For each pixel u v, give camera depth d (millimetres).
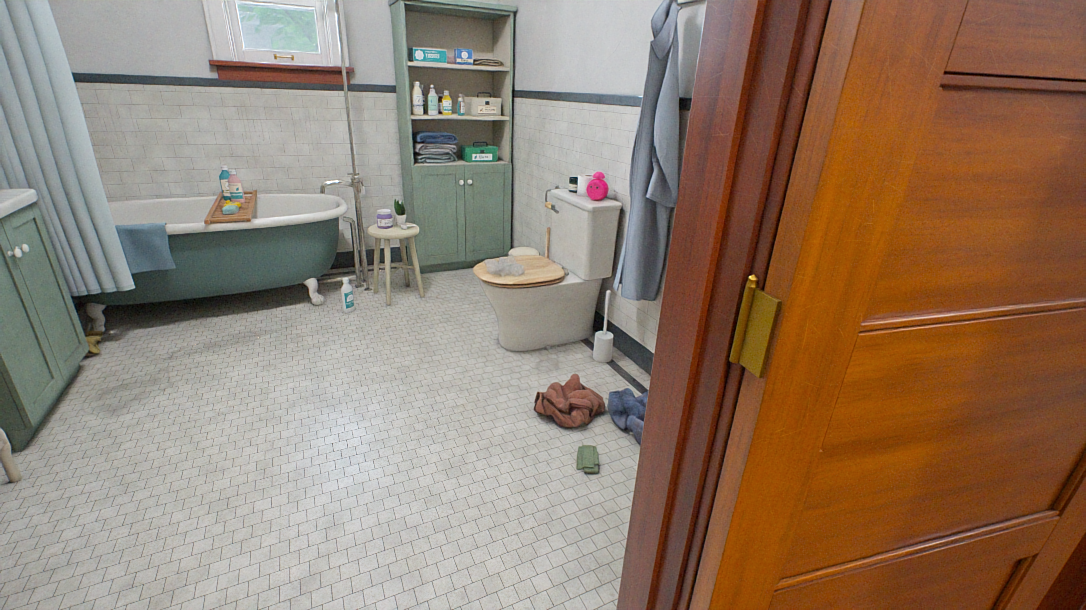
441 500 1670
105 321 2785
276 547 1480
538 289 2442
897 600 873
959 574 870
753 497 626
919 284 575
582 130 2724
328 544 1496
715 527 668
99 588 1344
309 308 3041
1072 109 533
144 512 1582
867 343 572
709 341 627
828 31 444
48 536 1488
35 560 1414
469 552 1488
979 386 665
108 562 1416
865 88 440
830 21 441
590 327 2793
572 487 1747
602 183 2420
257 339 2656
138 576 1380
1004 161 536
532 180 3391
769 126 507
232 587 1359
